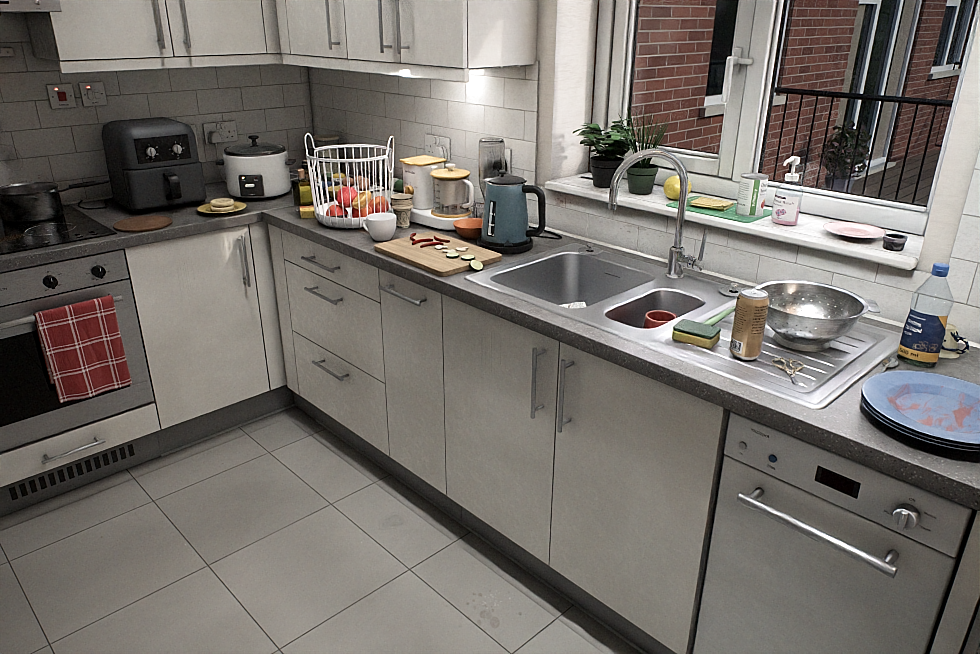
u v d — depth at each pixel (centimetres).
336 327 259.4
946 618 127.2
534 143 246.0
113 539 238.7
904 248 176.8
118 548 234.7
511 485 209.1
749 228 195.0
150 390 265.5
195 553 232.8
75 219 259.1
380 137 308.5
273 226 273.7
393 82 292.1
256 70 318.3
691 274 209.6
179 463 279.0
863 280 179.5
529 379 190.7
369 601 214.2
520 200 223.3
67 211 269.3
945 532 123.7
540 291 224.2
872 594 137.1
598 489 183.0
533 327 181.2
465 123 268.0
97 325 240.0
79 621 206.6
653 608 180.2
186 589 218.3
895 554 130.6
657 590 177.5
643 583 180.4
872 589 136.8
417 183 252.7
